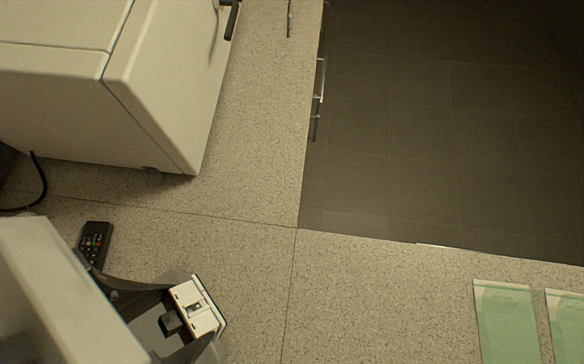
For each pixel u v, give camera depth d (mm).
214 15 555
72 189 595
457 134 1605
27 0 363
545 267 513
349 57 1816
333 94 1724
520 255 1372
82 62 325
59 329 104
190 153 519
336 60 1812
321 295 509
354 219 1458
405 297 504
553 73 1724
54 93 357
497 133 1599
